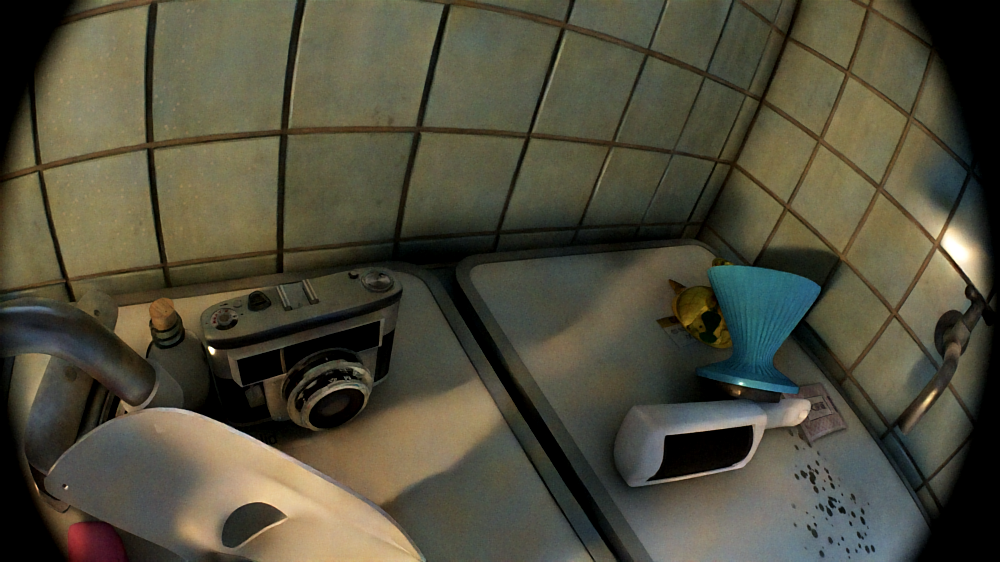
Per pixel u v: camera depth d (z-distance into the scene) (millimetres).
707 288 483
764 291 332
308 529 178
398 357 344
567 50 367
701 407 312
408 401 316
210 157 285
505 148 412
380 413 302
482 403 332
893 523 299
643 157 504
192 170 282
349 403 258
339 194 363
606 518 277
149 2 187
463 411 322
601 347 413
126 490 129
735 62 465
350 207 377
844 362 472
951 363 242
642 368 405
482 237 473
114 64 196
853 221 447
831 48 416
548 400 350
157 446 134
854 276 454
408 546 136
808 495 322
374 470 268
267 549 177
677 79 445
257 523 215
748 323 351
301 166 330
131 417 117
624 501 293
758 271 330
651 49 404
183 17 208
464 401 329
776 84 510
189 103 250
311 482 129
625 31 377
